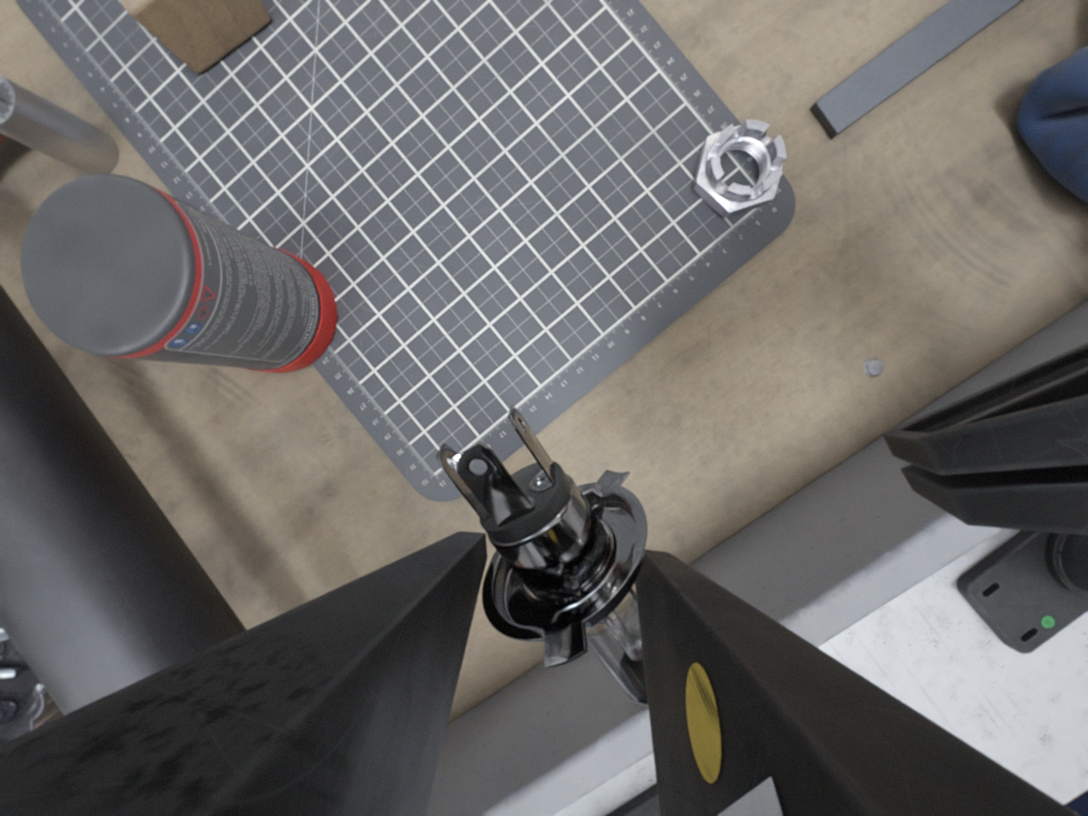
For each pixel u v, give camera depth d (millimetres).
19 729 263
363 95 239
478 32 234
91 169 244
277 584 255
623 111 232
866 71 220
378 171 240
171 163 246
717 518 240
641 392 240
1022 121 219
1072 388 51
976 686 322
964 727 324
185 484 255
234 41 236
